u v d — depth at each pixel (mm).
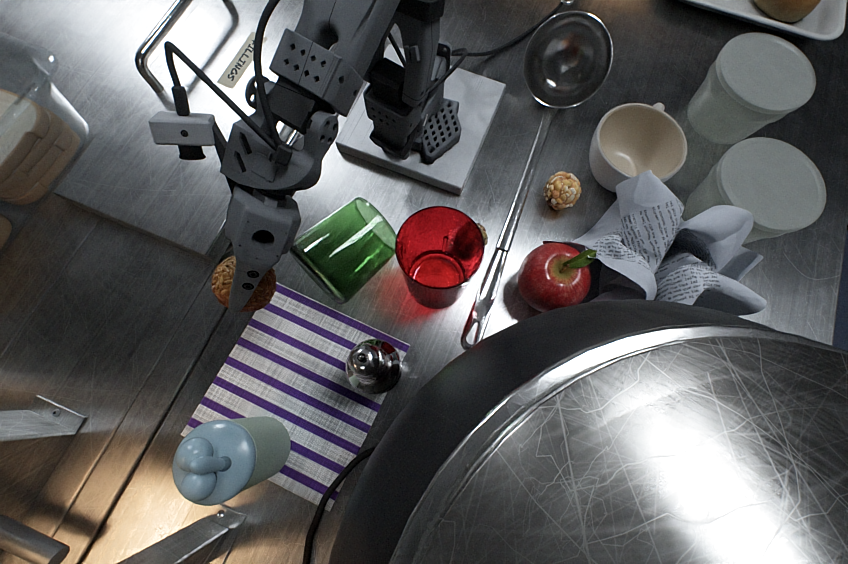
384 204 474
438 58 424
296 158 267
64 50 518
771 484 114
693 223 399
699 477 117
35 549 333
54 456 378
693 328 155
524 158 498
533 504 120
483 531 120
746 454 120
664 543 109
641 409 130
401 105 364
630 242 412
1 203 457
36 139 433
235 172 277
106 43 523
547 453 127
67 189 428
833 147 518
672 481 117
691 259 404
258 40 235
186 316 430
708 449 121
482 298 443
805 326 450
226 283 316
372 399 411
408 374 421
